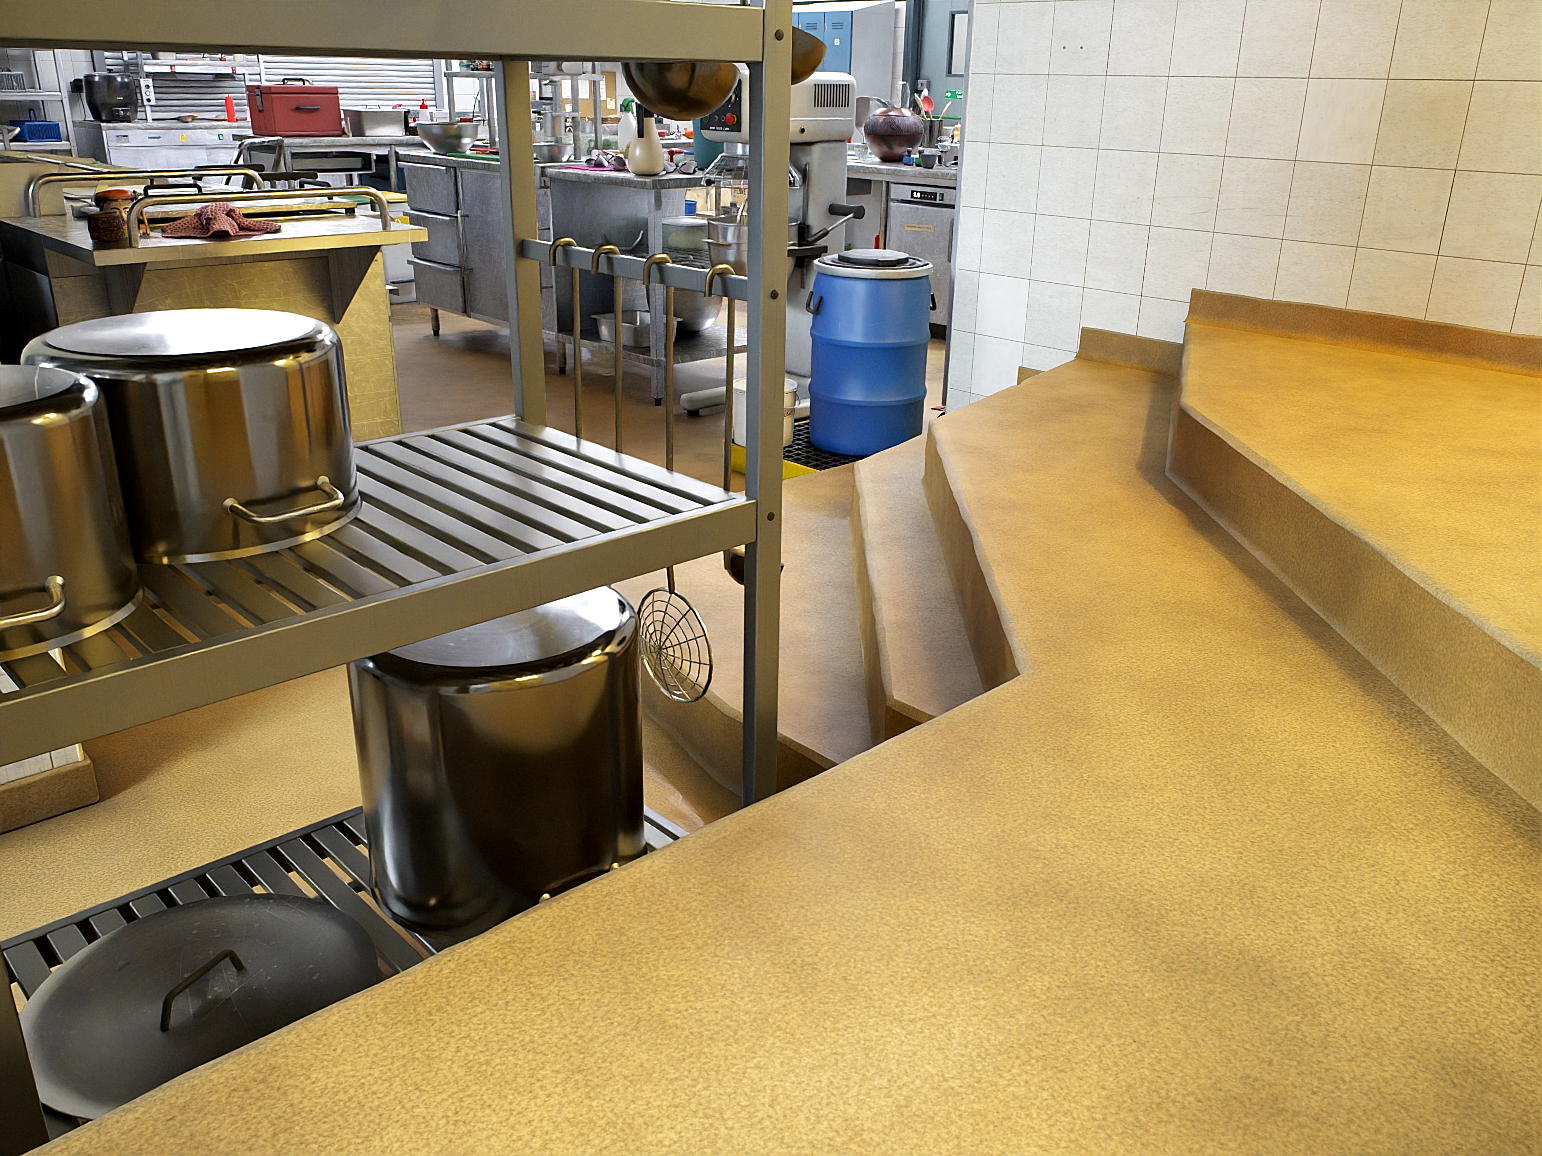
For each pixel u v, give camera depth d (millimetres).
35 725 981
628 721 1559
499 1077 1058
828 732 2294
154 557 1237
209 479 1223
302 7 967
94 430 1066
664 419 5002
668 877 1327
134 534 1229
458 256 6014
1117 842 1403
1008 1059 1088
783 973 1188
